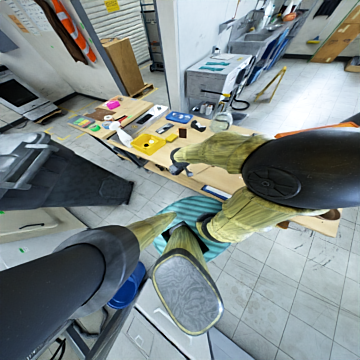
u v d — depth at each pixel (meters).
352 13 2.328
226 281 1.084
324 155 0.067
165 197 1.546
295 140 0.081
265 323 0.939
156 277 0.203
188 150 0.245
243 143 0.119
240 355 0.822
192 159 0.243
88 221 1.481
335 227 0.545
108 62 1.841
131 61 2.298
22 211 1.090
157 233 0.167
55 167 0.673
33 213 1.138
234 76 1.473
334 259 1.091
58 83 2.877
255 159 0.102
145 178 1.721
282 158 0.082
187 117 1.010
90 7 2.518
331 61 2.866
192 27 1.211
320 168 0.067
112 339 0.648
